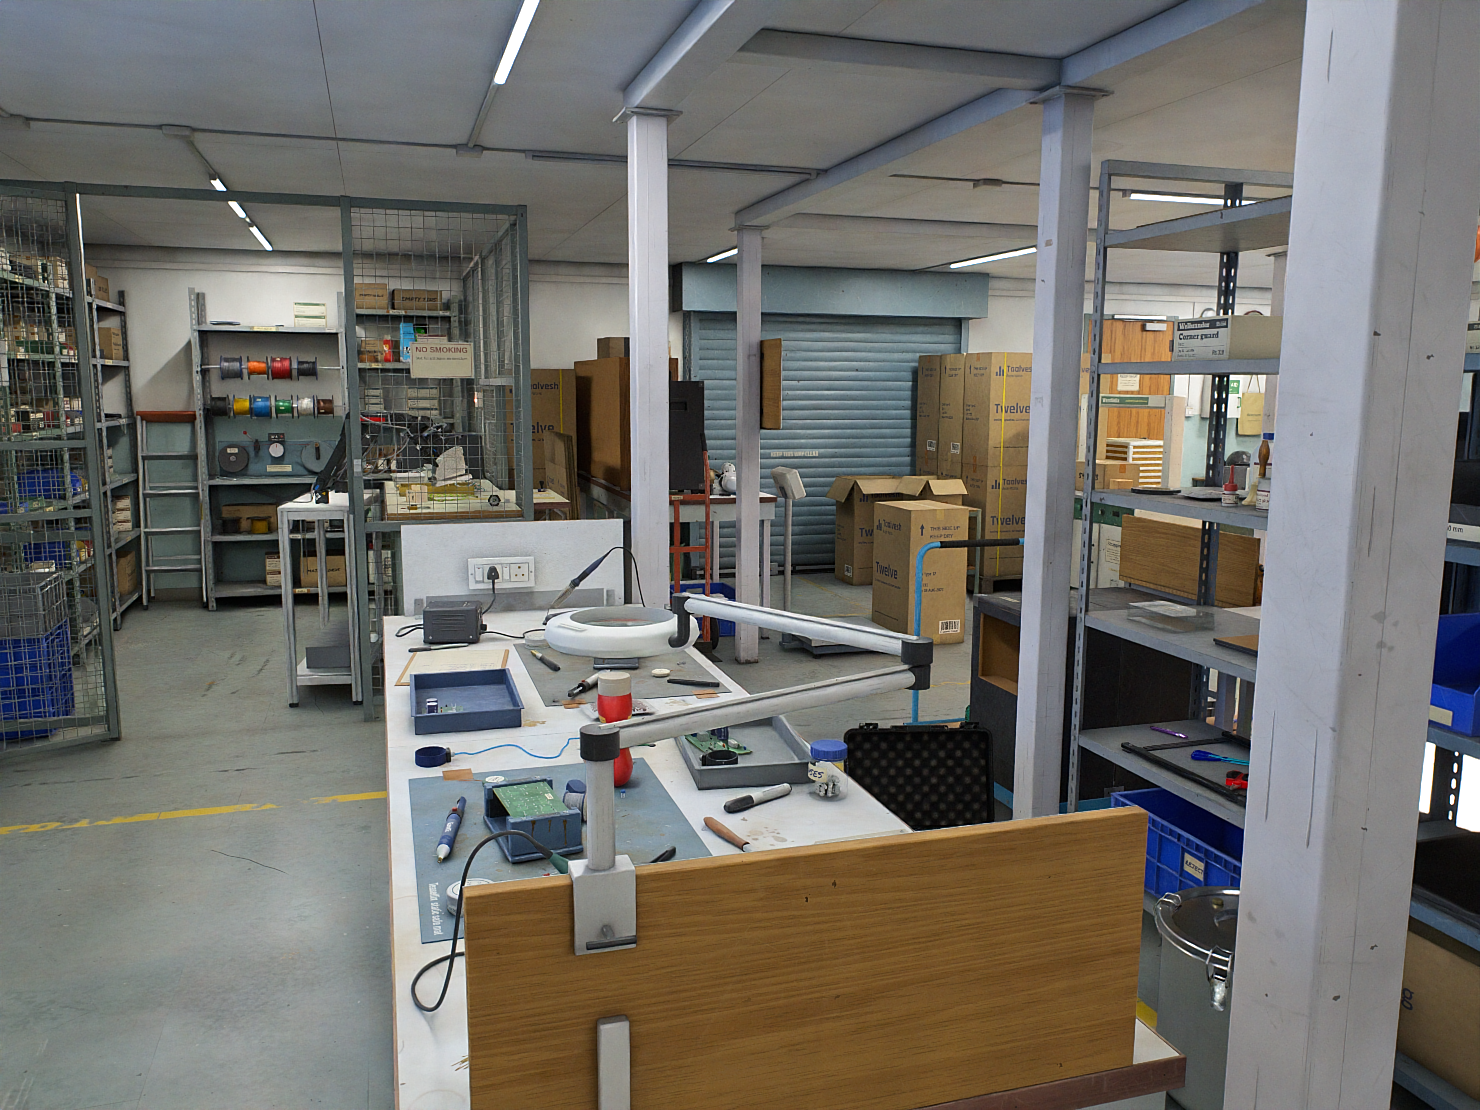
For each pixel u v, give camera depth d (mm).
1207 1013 2276
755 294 5827
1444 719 2185
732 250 7316
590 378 7644
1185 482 10049
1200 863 2884
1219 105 3549
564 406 7570
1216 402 3333
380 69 3198
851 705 5323
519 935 922
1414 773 980
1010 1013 1077
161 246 7428
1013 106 3294
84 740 4596
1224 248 3163
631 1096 973
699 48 2718
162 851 3624
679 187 5088
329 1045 2570
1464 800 4143
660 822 1747
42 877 3430
